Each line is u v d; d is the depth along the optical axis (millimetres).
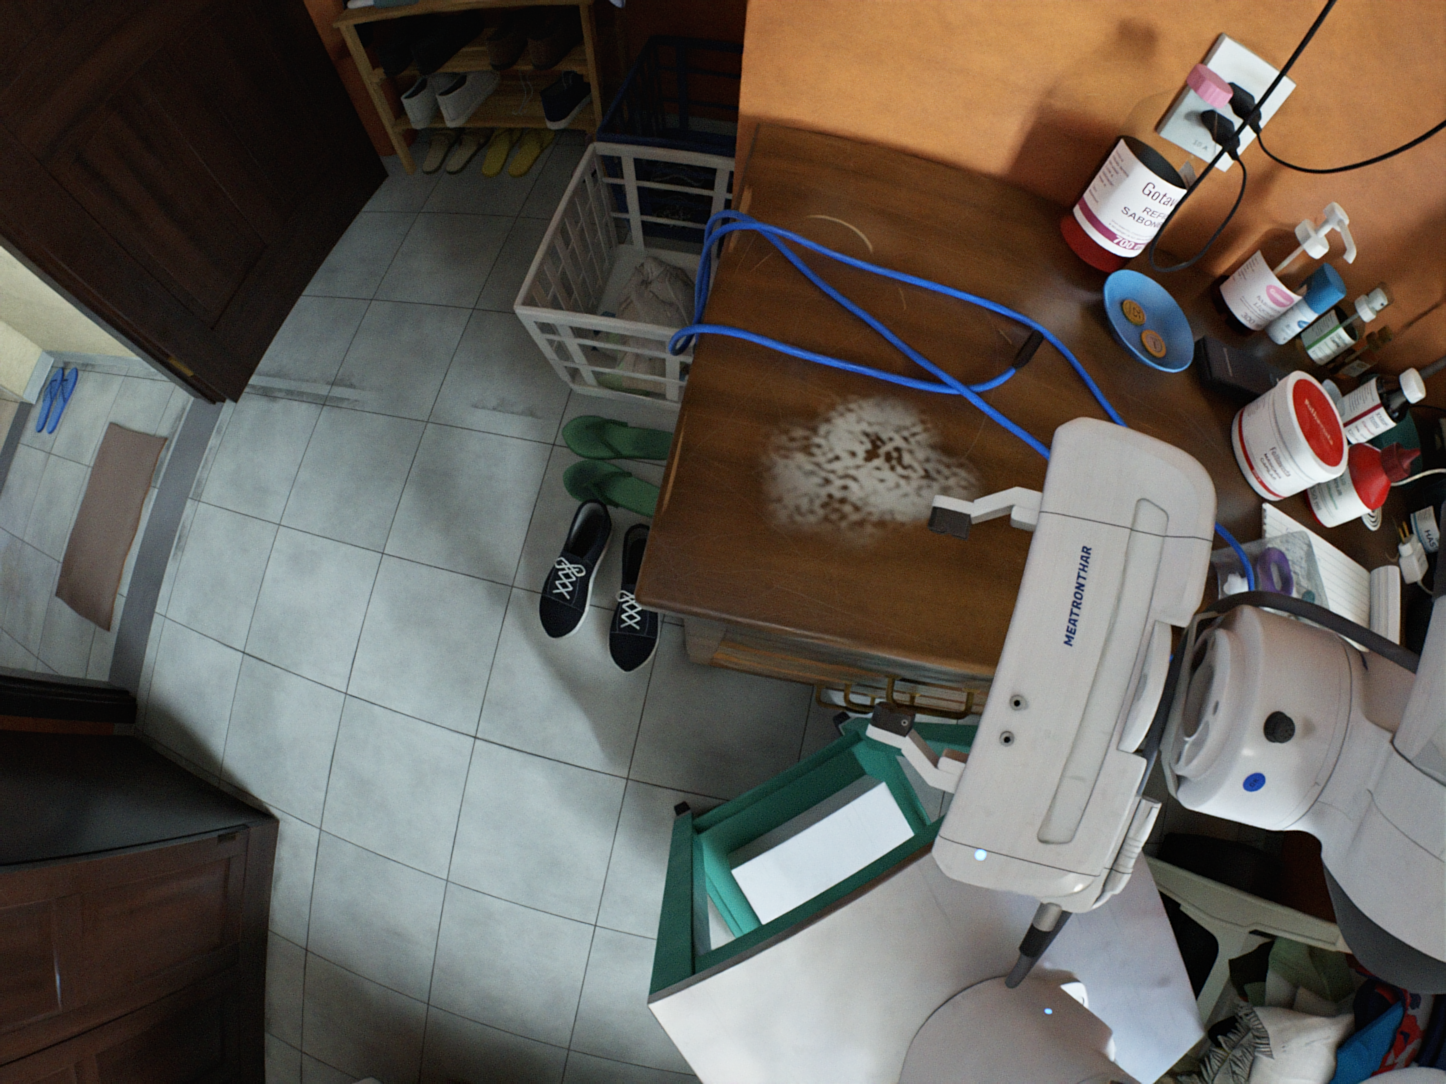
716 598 359
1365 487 313
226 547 1255
